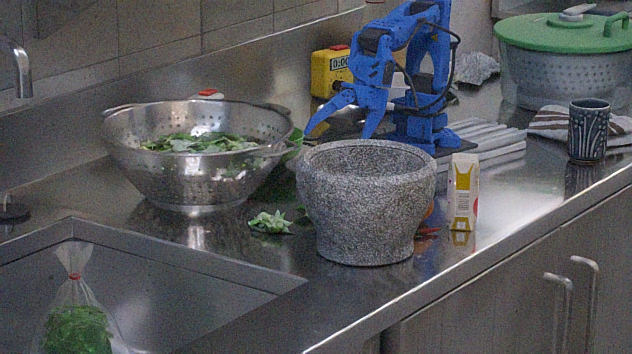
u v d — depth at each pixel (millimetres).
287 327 1812
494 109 2693
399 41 2153
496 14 3384
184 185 2123
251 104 2318
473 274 2045
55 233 2146
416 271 1980
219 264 2030
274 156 2100
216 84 2624
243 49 2665
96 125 2400
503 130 2473
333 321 1829
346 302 1883
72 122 2354
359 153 2075
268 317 1839
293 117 2637
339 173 2075
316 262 2007
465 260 2021
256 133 2312
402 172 2063
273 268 1986
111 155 2168
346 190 1929
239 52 2657
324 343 1776
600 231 2380
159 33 2506
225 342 1771
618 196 2408
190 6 2555
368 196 1928
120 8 2417
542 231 2192
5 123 2240
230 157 2102
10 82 2259
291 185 2298
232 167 2113
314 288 1924
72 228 2172
